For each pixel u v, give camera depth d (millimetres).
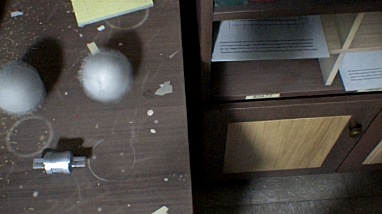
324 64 877
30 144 577
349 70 896
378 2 666
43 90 621
